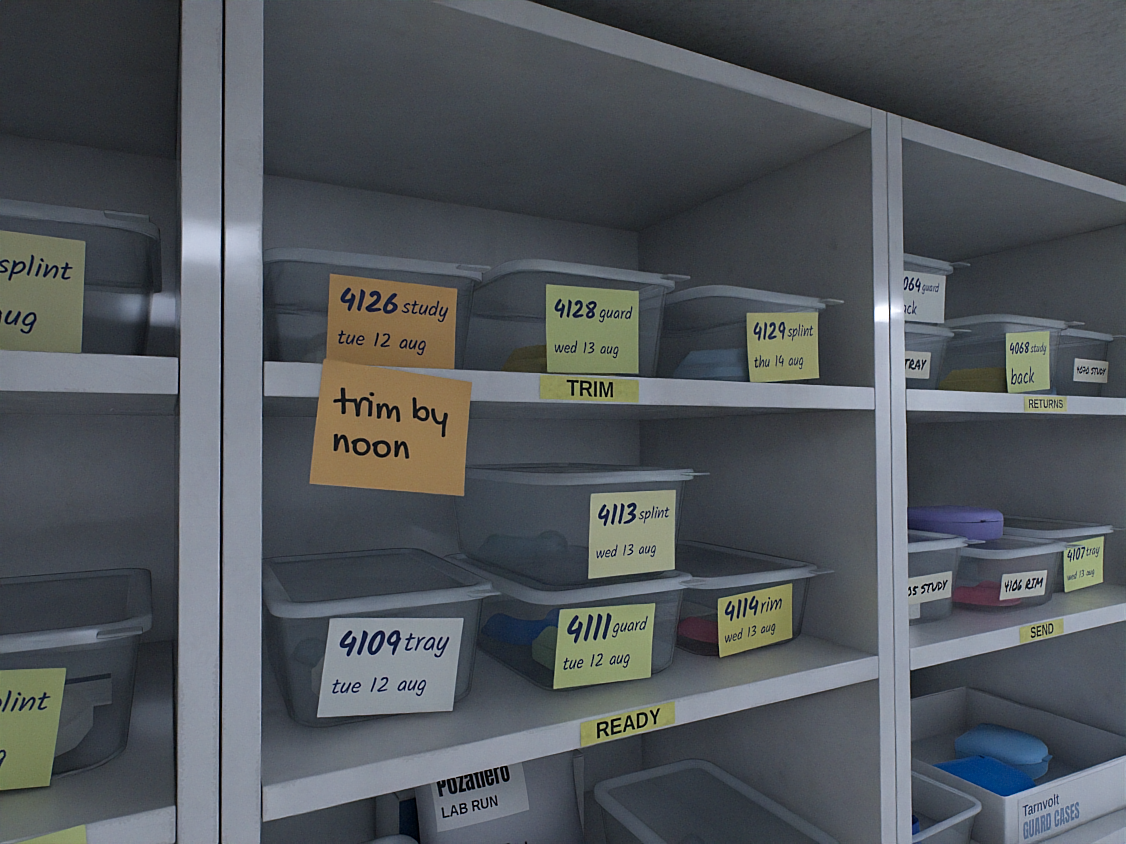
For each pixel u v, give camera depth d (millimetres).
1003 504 875
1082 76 582
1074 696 806
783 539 600
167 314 575
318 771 341
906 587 534
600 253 766
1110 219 750
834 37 524
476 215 701
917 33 519
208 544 318
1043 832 646
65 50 416
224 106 326
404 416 359
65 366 295
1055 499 824
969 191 662
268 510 607
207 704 316
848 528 543
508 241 716
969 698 900
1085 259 798
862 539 532
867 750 527
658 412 555
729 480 658
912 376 615
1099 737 770
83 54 421
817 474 569
